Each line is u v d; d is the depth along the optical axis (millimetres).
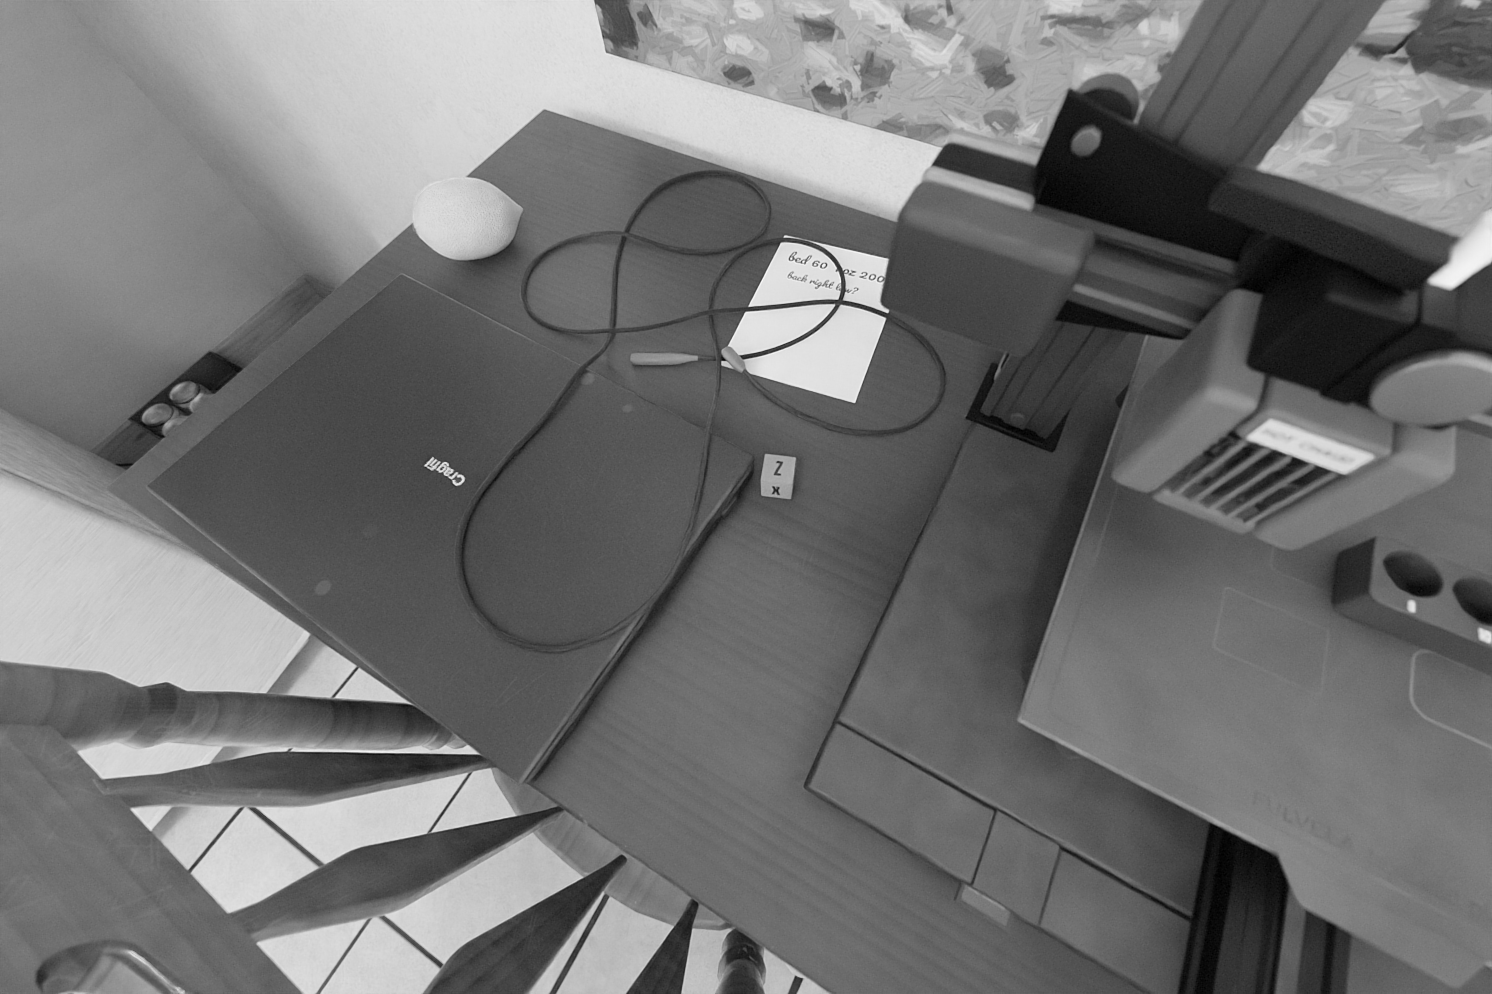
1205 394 165
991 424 324
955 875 234
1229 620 223
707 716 312
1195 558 235
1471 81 279
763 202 497
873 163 482
